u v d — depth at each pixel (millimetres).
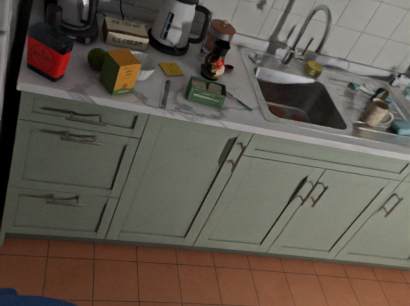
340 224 2361
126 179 1899
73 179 1863
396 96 2406
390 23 2292
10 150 2458
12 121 2337
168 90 1737
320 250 2489
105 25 1830
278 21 2183
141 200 2010
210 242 2282
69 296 2023
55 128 1670
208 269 2370
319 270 2634
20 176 1798
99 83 1626
